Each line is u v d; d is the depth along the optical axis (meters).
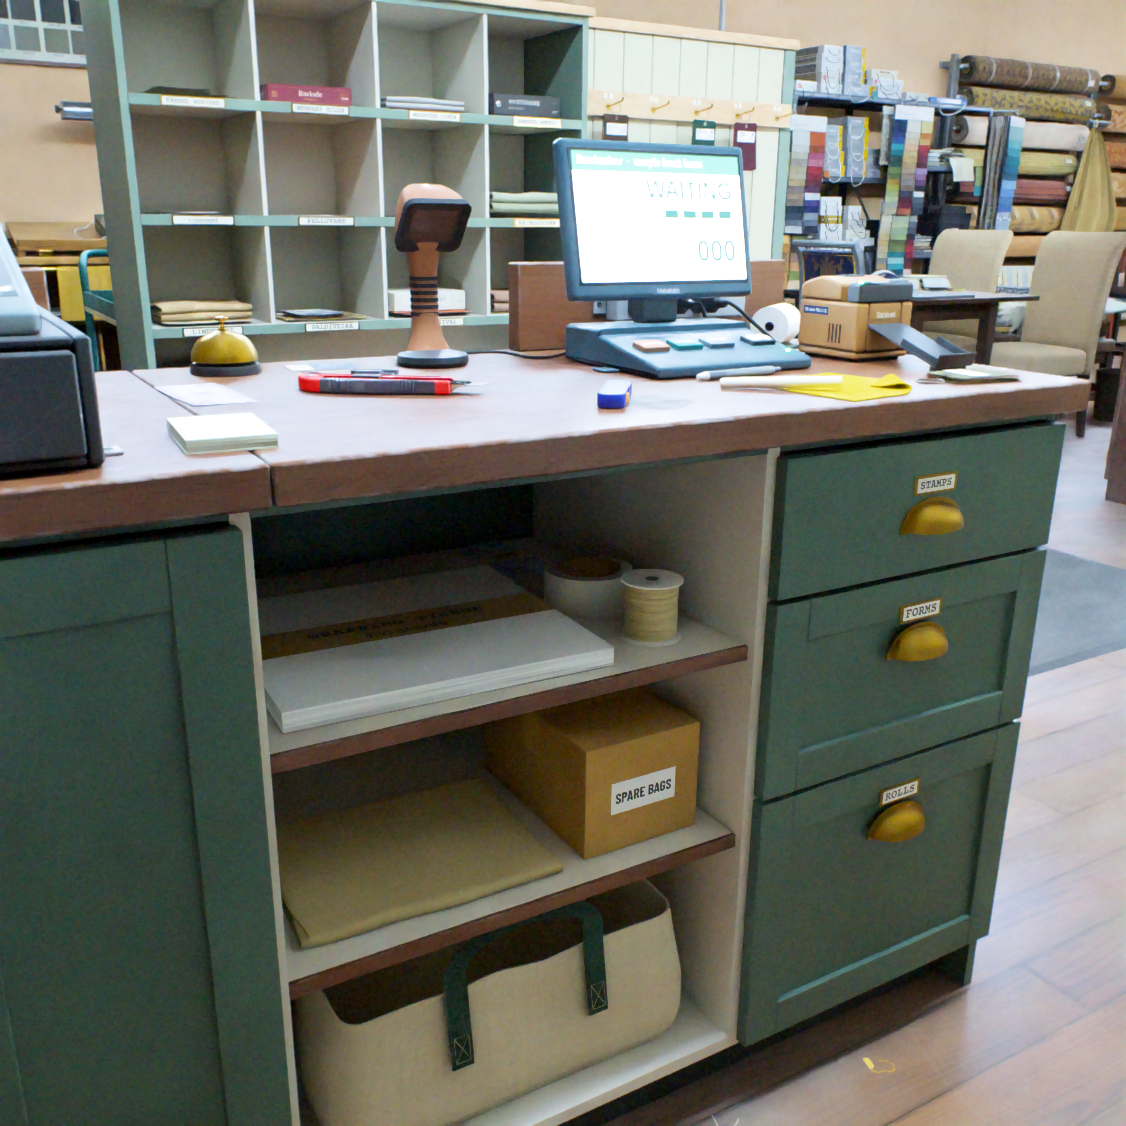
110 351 5.557
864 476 1.223
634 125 3.307
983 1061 1.512
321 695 1.049
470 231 2.879
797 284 7.029
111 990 0.936
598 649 1.168
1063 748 2.417
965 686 1.437
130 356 2.651
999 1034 1.563
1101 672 2.829
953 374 1.347
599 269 1.422
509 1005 1.237
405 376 1.224
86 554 0.821
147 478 0.816
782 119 3.550
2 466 0.801
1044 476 1.389
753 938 1.343
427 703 1.083
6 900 0.869
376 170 2.634
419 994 1.392
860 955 1.480
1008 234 6.164
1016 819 2.127
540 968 1.253
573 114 2.882
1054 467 1.395
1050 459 1.386
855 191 7.698
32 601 0.811
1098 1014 1.604
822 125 6.698
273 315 2.588
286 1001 1.044
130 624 0.860
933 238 7.693
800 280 5.679
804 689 1.279
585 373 1.376
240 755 0.929
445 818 1.325
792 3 7.106
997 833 1.556
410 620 1.246
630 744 1.247
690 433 1.063
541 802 1.333
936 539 1.315
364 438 0.958
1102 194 8.615
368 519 1.515
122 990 0.941
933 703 1.412
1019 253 8.570
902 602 1.315
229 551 0.876
